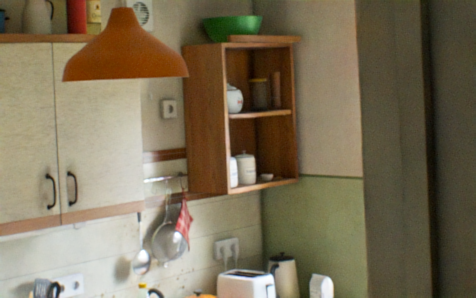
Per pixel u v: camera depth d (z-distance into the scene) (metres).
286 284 4.104
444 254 0.757
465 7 0.733
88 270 3.665
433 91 0.757
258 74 4.368
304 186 4.246
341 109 4.074
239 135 4.312
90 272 3.672
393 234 0.792
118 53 2.116
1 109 3.042
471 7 0.729
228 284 3.956
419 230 0.759
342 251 4.106
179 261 4.029
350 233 4.070
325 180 4.156
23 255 3.445
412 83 0.757
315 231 4.211
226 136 3.899
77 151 3.266
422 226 0.757
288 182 4.192
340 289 4.124
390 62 0.786
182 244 3.901
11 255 3.407
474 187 0.735
